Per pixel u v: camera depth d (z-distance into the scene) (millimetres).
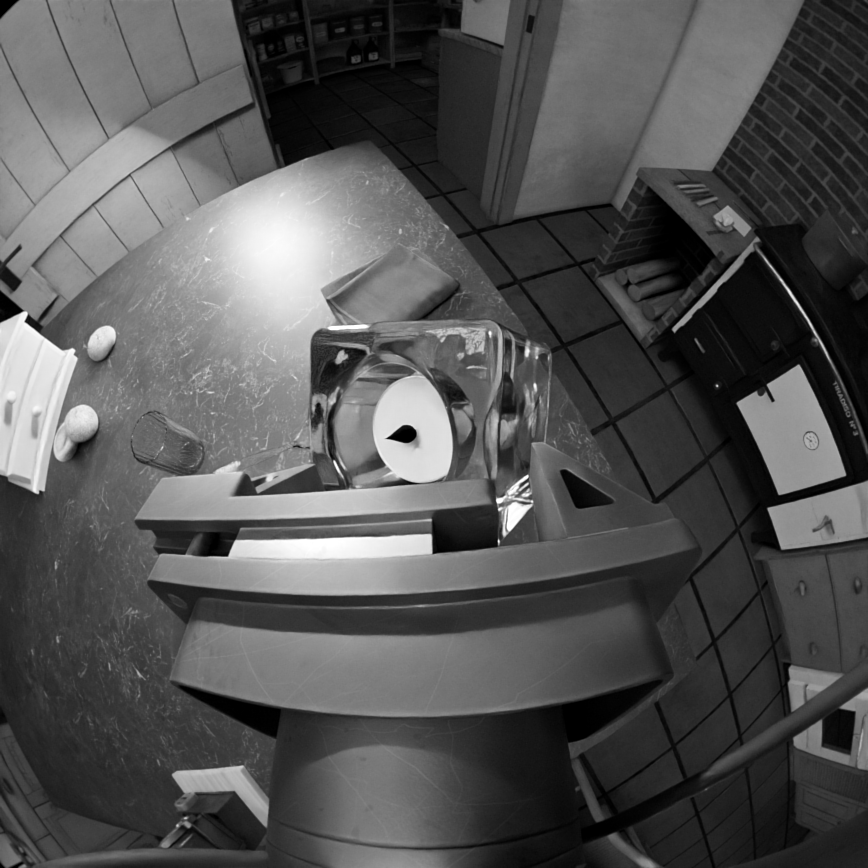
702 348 1100
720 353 1035
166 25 197
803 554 890
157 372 472
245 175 763
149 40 205
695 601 1143
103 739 274
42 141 202
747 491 1278
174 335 491
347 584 53
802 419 773
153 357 479
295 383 472
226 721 334
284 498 70
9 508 374
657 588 55
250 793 284
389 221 565
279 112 2081
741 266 786
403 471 138
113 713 301
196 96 435
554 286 1510
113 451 431
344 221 564
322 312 505
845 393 544
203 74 395
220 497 72
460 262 540
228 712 53
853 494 620
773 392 864
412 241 551
